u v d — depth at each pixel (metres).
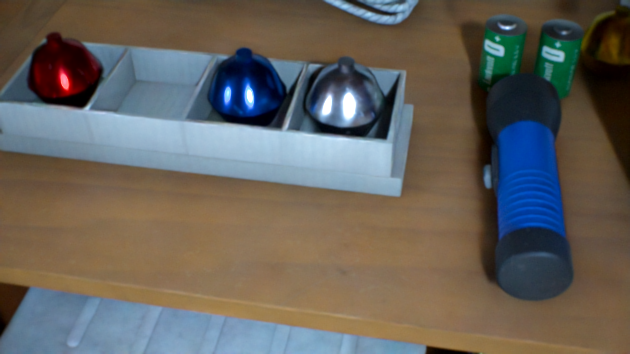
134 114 0.556
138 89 0.634
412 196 0.557
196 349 0.657
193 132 0.553
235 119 0.561
